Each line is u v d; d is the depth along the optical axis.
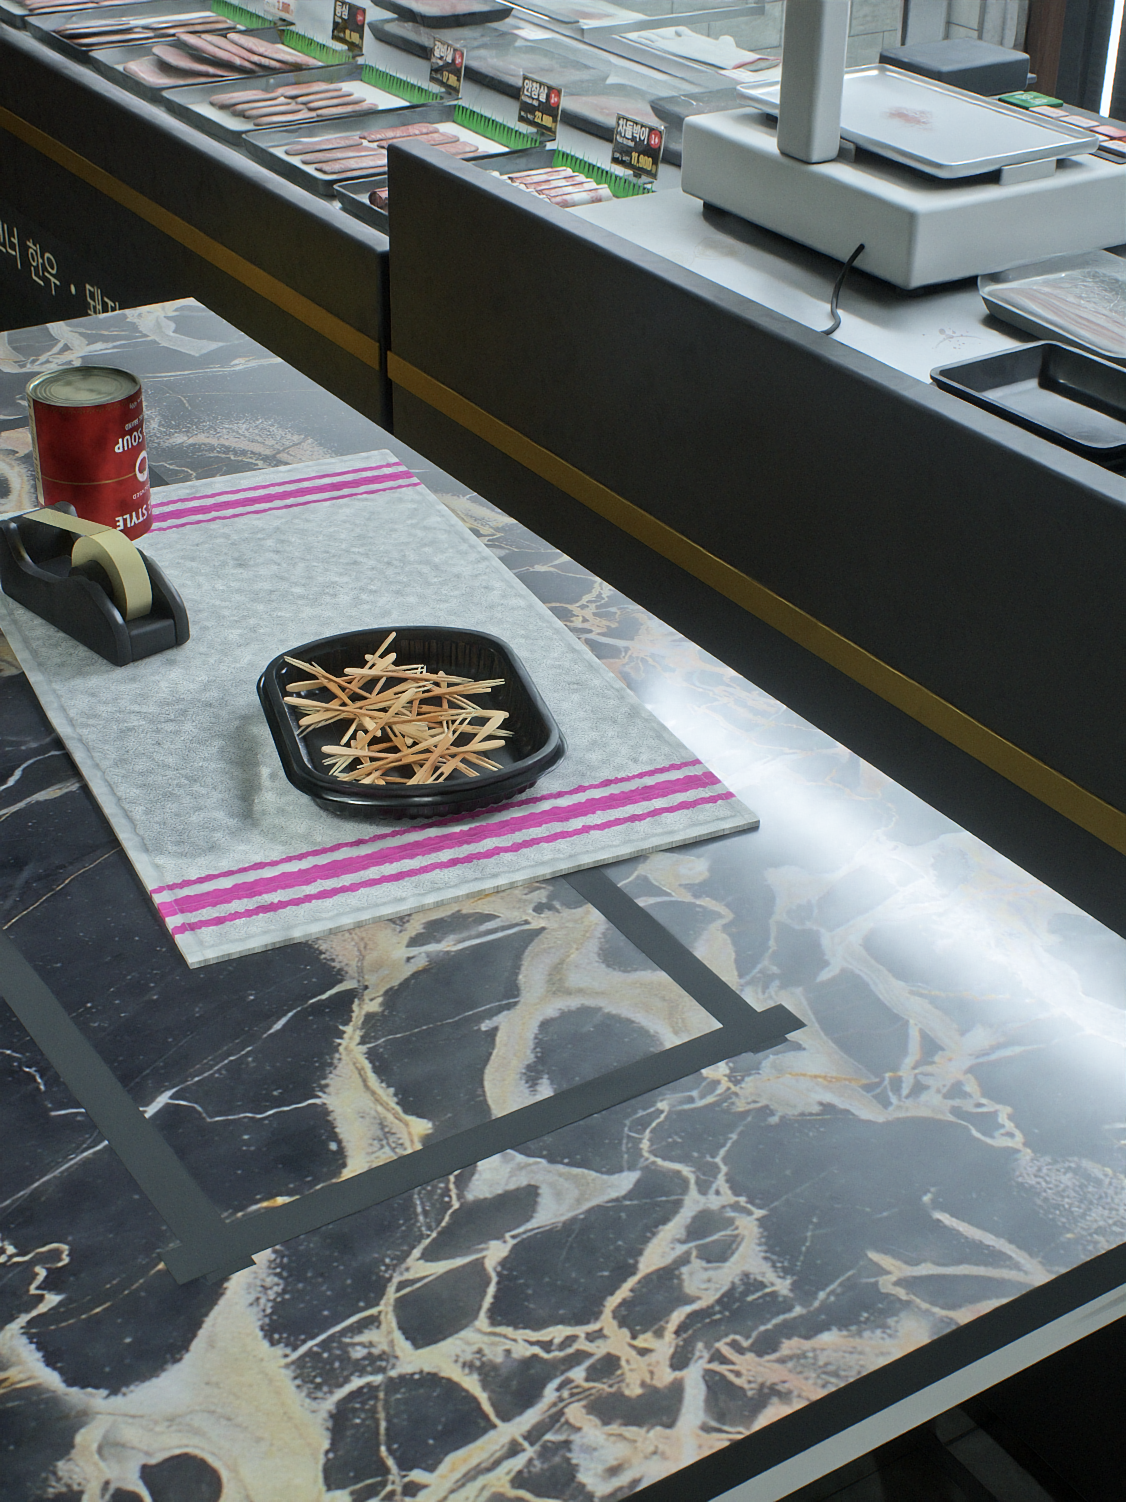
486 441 2.215
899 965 1.191
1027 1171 1.050
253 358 1.958
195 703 1.416
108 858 1.268
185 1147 1.056
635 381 1.956
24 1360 0.937
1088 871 1.618
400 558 1.604
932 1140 1.068
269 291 2.551
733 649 1.937
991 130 2.246
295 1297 0.972
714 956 1.195
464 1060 1.115
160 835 1.282
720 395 1.852
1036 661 1.605
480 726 1.389
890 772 1.790
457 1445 0.901
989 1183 1.043
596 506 2.062
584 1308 0.969
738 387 1.827
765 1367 0.941
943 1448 2.006
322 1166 1.045
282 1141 1.060
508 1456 0.897
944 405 1.640
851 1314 0.968
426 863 1.261
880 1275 0.989
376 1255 0.995
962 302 2.139
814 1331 0.959
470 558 1.606
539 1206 1.024
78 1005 1.149
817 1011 1.155
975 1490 1.965
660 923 1.221
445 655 1.448
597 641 1.507
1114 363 1.966
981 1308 0.973
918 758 1.754
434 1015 1.147
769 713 1.425
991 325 2.084
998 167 2.140
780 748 1.387
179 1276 0.981
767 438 1.812
